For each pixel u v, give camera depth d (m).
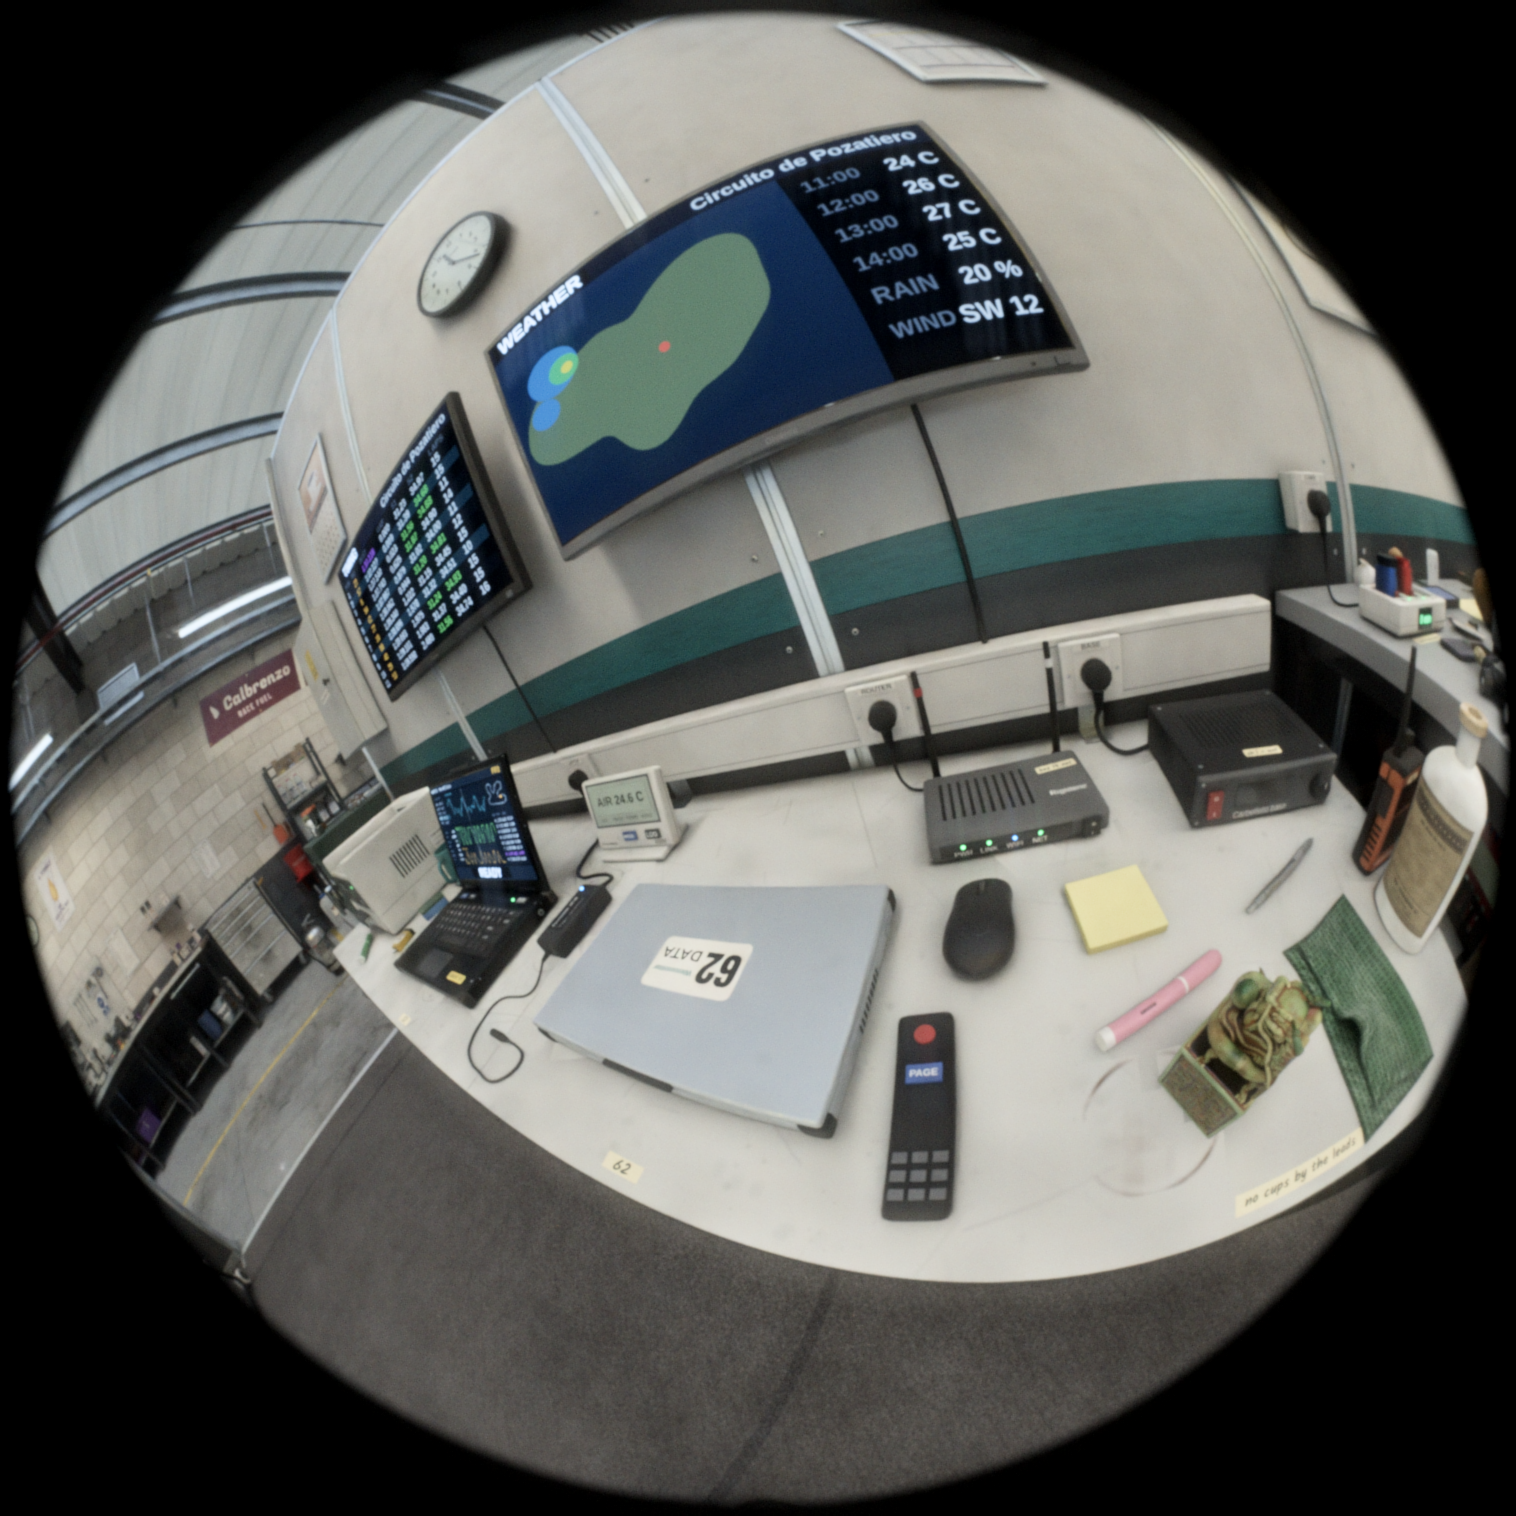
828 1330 0.336
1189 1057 0.132
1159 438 0.301
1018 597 0.485
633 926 0.479
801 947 0.370
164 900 1.280
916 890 0.425
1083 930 0.286
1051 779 0.428
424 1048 0.417
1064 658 0.446
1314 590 0.250
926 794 0.505
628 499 0.493
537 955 0.546
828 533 0.527
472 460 0.519
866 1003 0.313
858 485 0.482
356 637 1.015
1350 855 0.147
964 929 0.320
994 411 0.375
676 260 0.299
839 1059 0.262
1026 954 0.305
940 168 0.144
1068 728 0.542
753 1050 0.291
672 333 0.360
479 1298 0.375
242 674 2.440
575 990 0.409
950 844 0.422
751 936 0.404
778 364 0.358
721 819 0.710
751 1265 0.512
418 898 0.814
